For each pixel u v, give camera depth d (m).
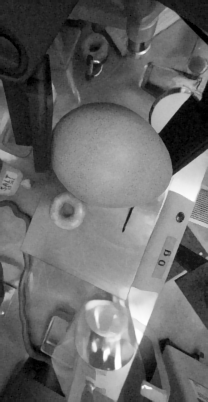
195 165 0.429
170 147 0.096
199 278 0.576
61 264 0.355
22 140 0.062
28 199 0.477
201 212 1.355
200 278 0.575
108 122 0.062
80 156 0.064
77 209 0.328
